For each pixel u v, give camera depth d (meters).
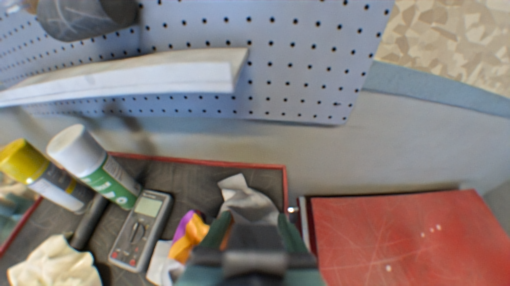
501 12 0.098
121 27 0.116
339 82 0.192
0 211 0.207
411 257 0.278
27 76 0.176
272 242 0.075
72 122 0.301
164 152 0.365
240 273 0.063
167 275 0.139
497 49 0.129
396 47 0.167
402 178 0.409
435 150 0.309
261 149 0.336
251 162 0.372
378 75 0.193
